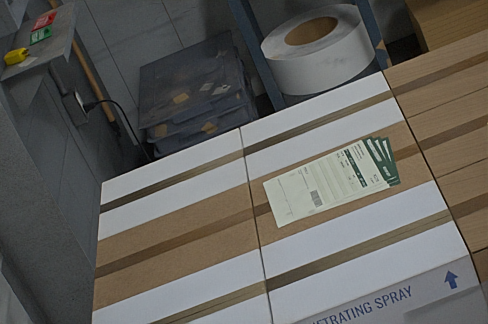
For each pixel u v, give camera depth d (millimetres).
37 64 2930
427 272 2031
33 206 3024
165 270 2389
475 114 2439
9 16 2936
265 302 2142
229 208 2512
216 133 3744
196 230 2482
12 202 3012
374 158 2443
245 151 2722
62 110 3489
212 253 2374
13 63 3007
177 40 4199
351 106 2704
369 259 2129
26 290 3121
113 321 2294
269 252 2290
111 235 2620
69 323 3219
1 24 2944
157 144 3760
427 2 3958
